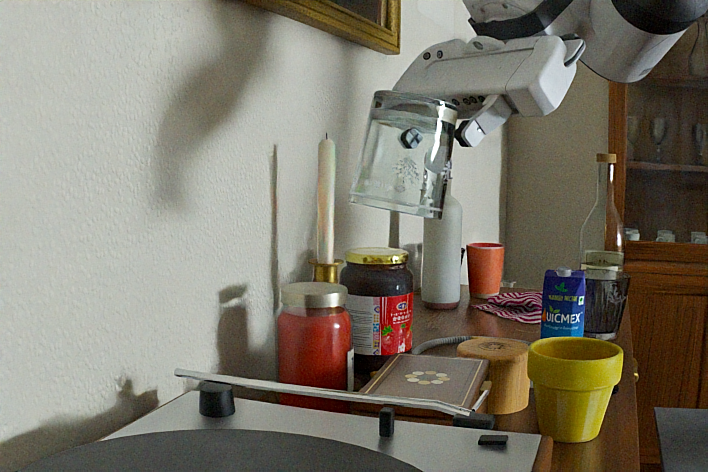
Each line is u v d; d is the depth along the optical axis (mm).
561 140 2865
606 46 706
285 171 964
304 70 1002
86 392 591
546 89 595
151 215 681
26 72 502
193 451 495
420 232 1651
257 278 902
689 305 2346
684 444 989
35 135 520
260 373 920
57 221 552
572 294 839
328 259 915
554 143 2874
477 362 806
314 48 1030
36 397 529
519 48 644
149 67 659
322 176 903
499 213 2782
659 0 615
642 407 2427
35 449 525
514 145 2924
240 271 859
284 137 955
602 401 743
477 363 802
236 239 846
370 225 1312
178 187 723
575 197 2872
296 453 502
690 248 2445
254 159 879
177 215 724
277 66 921
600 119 2807
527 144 2908
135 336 662
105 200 611
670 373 2386
